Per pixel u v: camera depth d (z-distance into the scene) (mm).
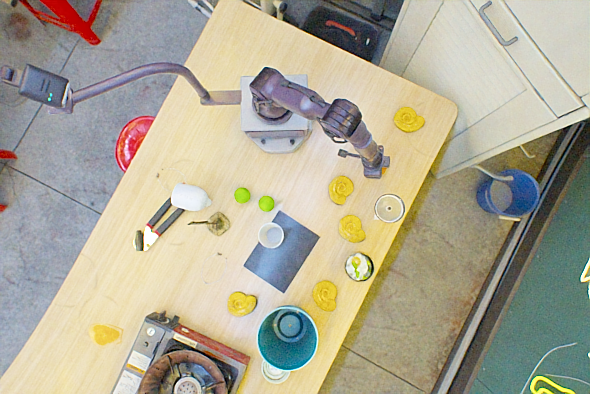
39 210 2128
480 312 1868
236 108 1338
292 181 1306
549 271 1562
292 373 1254
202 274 1297
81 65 2184
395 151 1294
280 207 1301
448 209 2004
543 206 1863
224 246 1300
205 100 1158
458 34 1131
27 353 1308
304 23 2050
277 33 1352
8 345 2076
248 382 1259
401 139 1296
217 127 1336
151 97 2146
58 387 1293
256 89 975
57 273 2093
